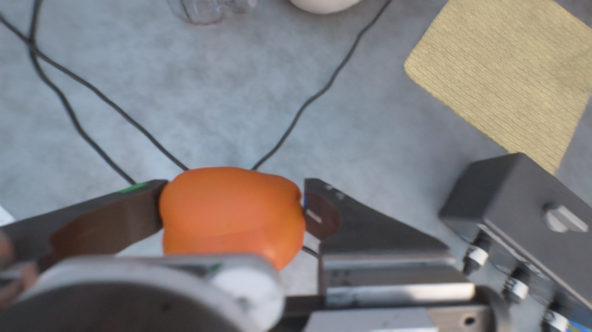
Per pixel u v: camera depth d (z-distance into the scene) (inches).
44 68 9.45
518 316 10.21
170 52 10.27
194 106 9.98
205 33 10.65
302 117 10.54
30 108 9.11
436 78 11.74
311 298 2.60
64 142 9.06
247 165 9.83
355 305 2.51
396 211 10.33
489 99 11.94
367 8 12.09
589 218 8.73
